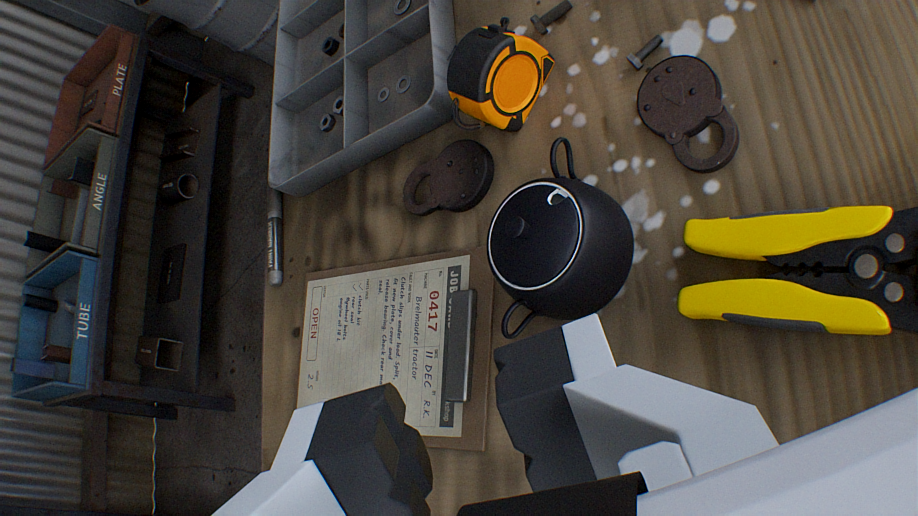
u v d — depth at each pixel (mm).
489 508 50
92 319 1909
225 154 2659
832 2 424
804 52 433
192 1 2065
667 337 457
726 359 426
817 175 412
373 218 677
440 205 604
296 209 765
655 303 469
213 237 2566
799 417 386
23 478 2090
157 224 2587
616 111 525
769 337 411
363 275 660
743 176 446
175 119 2715
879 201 381
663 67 491
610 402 71
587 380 78
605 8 553
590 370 79
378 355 622
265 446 707
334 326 670
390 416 94
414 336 600
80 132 2082
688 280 457
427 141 653
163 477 2452
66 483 2214
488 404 539
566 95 560
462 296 564
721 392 423
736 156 453
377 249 663
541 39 591
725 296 412
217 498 2191
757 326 418
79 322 1872
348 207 706
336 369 654
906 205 369
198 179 2438
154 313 2437
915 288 337
